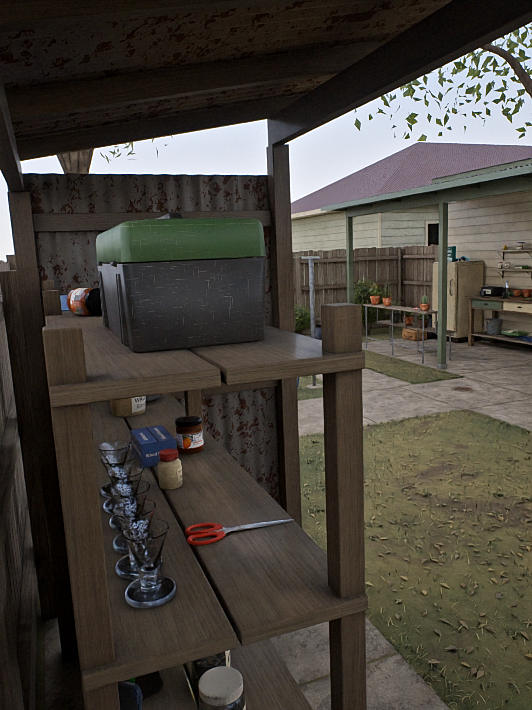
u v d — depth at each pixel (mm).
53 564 2459
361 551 789
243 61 1786
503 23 1273
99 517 651
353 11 1578
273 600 791
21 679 1939
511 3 1247
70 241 2381
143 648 705
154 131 2370
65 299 1957
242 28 1538
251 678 1117
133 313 783
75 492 637
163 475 1176
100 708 686
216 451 1402
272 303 2733
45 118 2015
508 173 6135
